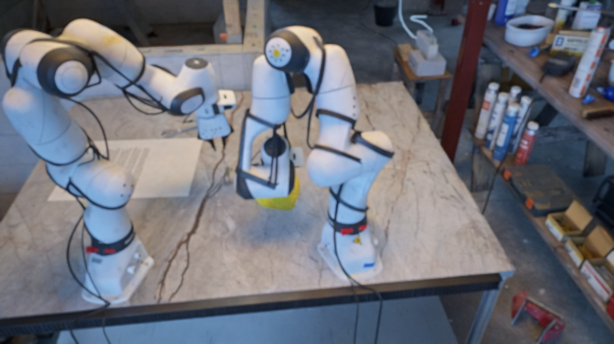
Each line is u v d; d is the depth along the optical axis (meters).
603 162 2.989
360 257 1.313
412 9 5.597
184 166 1.779
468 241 1.442
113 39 1.035
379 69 4.351
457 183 1.673
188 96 1.274
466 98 2.418
